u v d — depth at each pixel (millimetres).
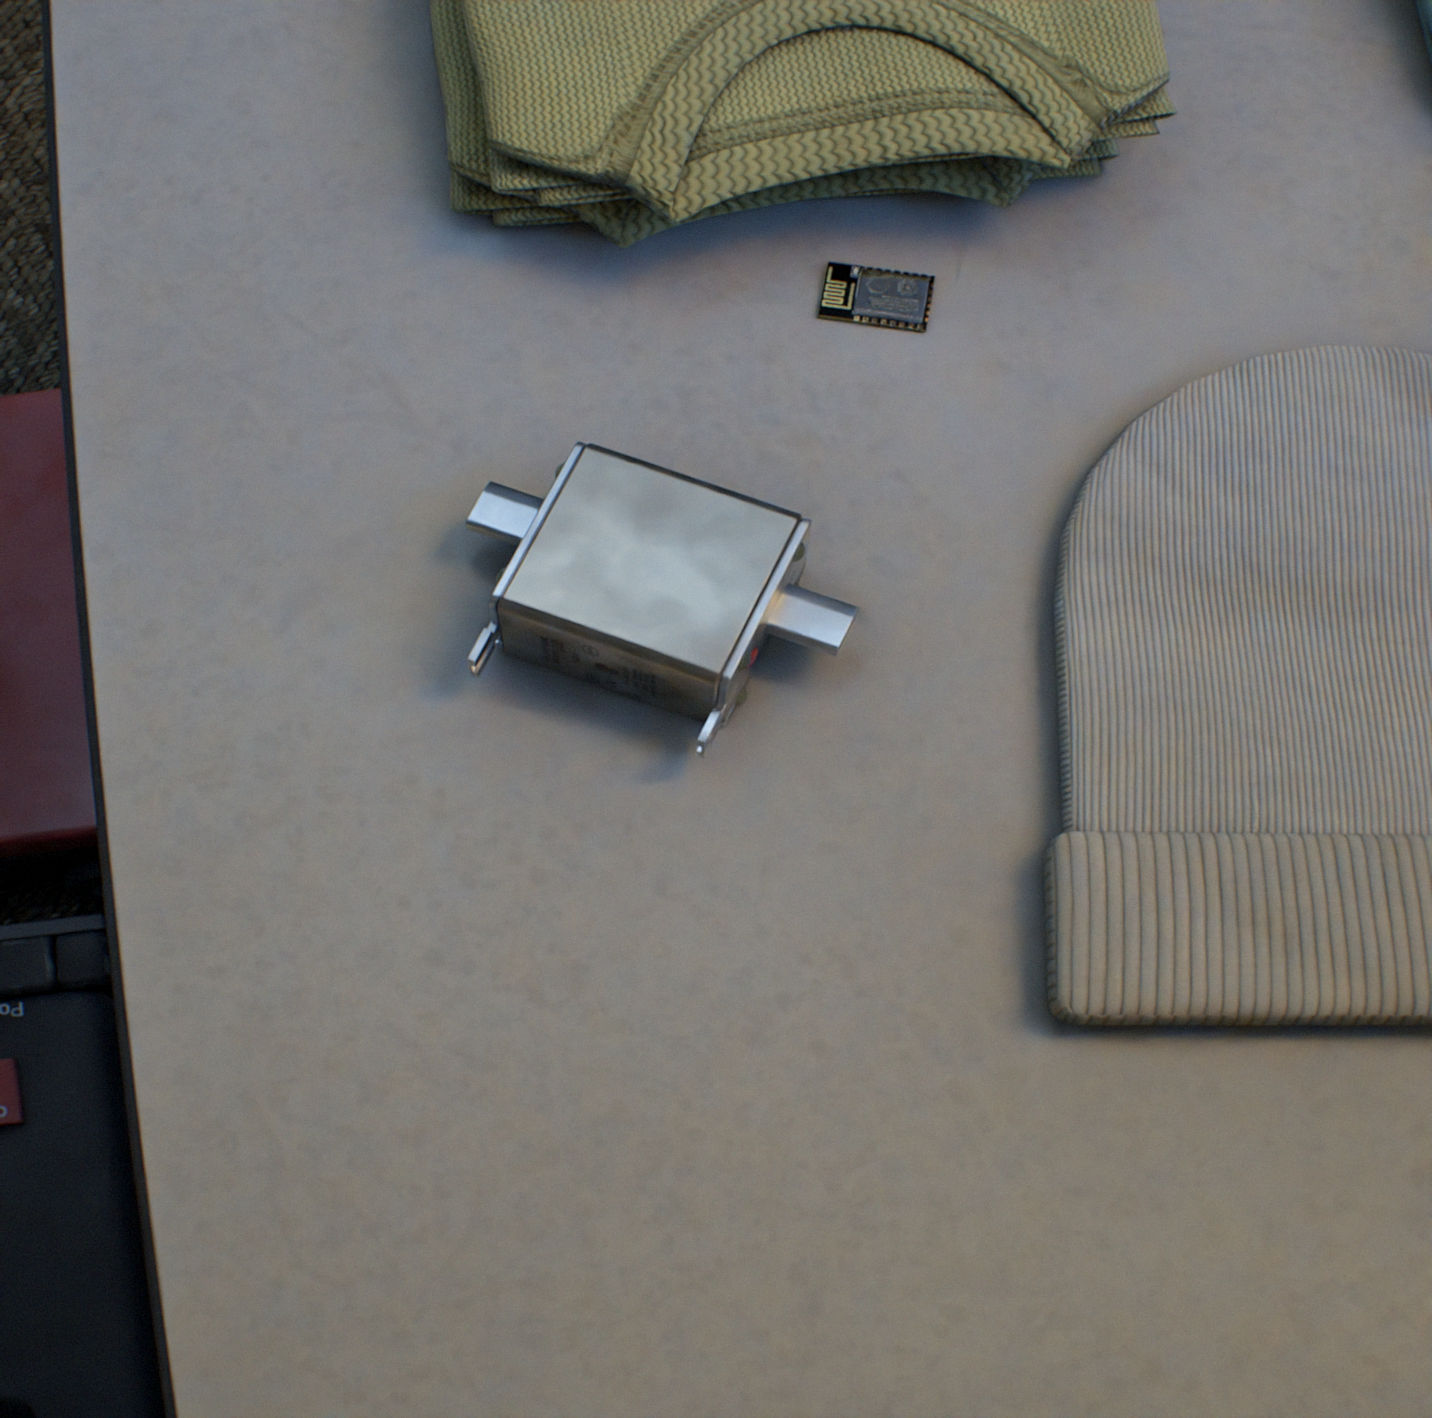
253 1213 492
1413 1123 505
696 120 551
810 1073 507
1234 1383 485
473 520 533
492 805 526
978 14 565
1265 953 503
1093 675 529
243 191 582
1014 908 521
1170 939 504
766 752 532
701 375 566
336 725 532
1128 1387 484
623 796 528
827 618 526
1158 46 561
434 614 542
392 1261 490
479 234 579
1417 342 575
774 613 526
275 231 578
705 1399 481
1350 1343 488
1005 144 552
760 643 529
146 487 552
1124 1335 488
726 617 512
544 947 515
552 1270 490
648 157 549
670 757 531
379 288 573
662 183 547
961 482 558
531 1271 490
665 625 511
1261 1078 508
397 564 547
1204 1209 498
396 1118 501
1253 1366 486
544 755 531
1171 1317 489
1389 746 524
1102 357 571
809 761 532
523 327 570
